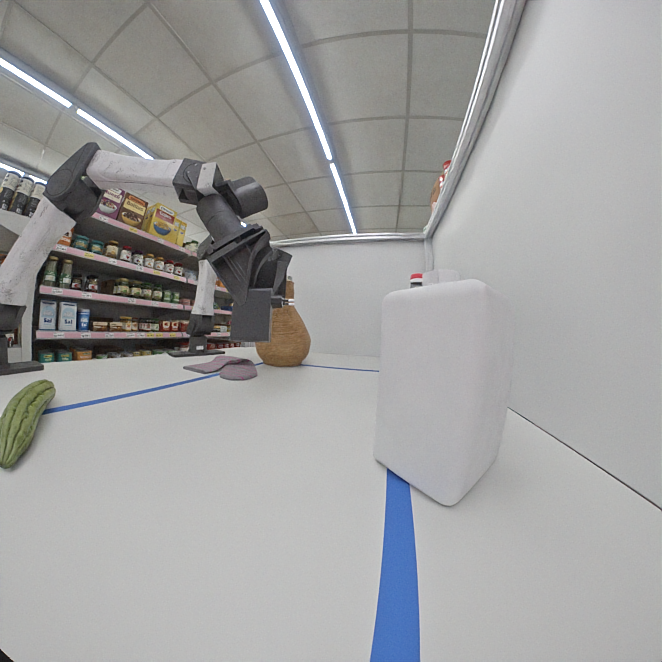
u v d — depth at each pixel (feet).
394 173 5.380
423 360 0.402
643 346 0.206
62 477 0.168
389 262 2.863
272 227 9.376
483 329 0.310
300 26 1.402
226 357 1.643
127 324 3.199
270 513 0.298
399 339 0.464
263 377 1.398
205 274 1.972
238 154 4.522
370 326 2.877
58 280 1.853
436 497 0.316
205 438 0.534
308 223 9.015
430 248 2.641
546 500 0.238
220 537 0.216
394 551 0.218
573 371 0.446
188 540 0.189
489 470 0.401
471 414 0.304
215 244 0.849
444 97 2.594
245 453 0.499
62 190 0.437
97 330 2.534
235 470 0.416
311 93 2.784
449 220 1.816
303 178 5.837
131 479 0.271
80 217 0.629
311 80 2.520
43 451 0.188
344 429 0.708
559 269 0.524
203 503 0.284
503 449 0.483
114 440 0.373
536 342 0.666
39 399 0.267
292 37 1.593
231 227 0.904
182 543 0.179
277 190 6.448
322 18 1.279
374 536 0.255
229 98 2.708
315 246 3.142
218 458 0.450
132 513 0.192
